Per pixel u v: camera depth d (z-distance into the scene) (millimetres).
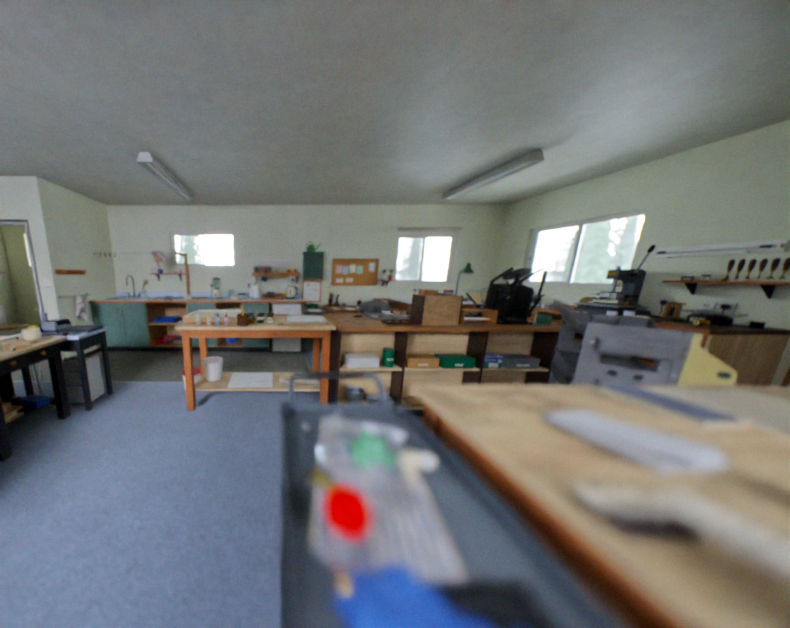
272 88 1551
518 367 2074
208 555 1100
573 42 1243
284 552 701
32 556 1096
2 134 2062
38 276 3154
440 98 1639
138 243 4276
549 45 1260
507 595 350
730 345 1873
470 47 1271
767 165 1944
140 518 1267
